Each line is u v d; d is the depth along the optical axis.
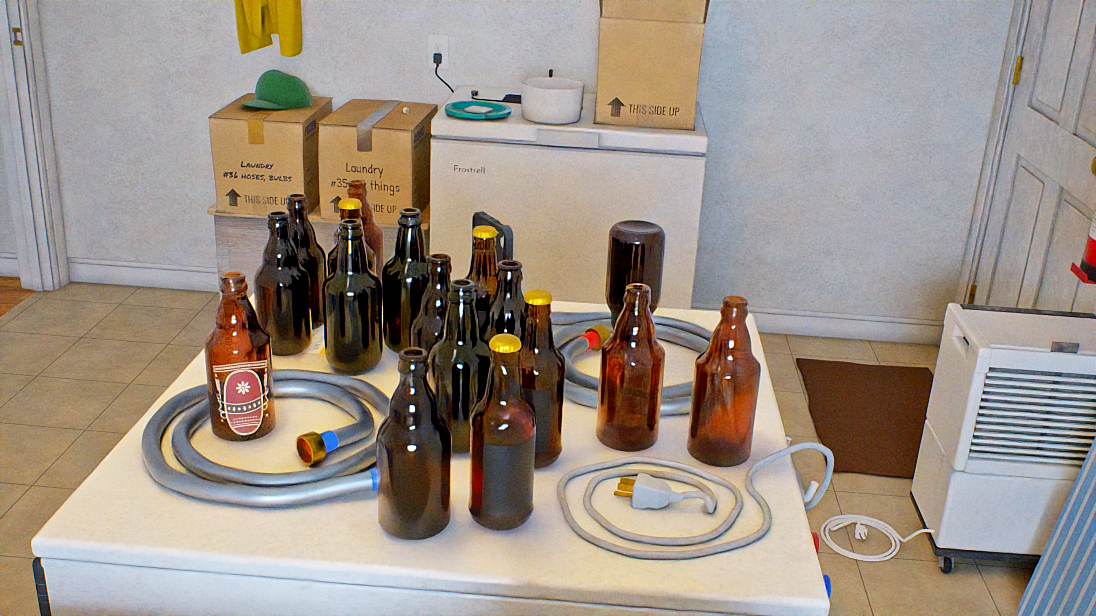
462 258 3.377
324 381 1.289
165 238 4.091
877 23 3.614
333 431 1.150
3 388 3.338
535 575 0.971
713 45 3.681
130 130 3.942
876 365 3.794
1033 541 2.606
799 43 3.657
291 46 3.683
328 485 1.062
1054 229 3.133
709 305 4.024
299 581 0.983
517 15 3.691
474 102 3.369
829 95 3.715
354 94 3.833
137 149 3.967
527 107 3.230
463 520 1.049
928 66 3.654
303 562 0.977
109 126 3.942
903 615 2.525
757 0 3.615
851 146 3.774
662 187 3.246
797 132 3.770
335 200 3.522
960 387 2.545
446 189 3.297
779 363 3.795
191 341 3.723
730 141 3.799
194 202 4.028
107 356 3.582
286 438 1.184
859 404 3.516
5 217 4.107
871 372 3.739
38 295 4.027
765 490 1.123
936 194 3.815
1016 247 3.401
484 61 3.757
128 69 3.858
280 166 3.493
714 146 3.810
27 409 3.223
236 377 1.139
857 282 3.957
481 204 3.307
